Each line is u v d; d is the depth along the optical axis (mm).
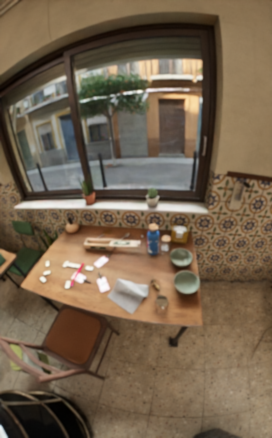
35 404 348
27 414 293
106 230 1167
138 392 714
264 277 1342
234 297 1288
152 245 868
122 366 888
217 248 1203
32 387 634
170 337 1068
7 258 928
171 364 880
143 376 818
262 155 693
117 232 1138
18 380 645
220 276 1432
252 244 1105
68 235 1141
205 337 1024
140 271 825
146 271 822
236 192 868
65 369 829
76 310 899
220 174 835
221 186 880
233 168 792
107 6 288
